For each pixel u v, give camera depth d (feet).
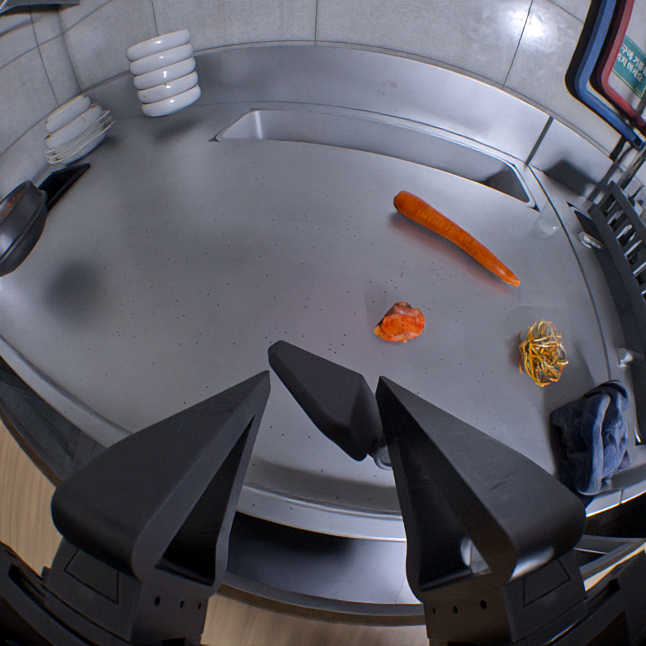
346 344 0.689
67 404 0.488
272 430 0.578
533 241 0.961
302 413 0.601
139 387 0.595
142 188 1.001
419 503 0.193
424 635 0.283
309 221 0.894
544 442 0.562
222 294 0.741
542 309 0.783
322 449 0.564
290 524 0.433
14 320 0.638
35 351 0.595
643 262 0.680
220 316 0.708
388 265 0.819
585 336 0.740
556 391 0.636
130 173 1.081
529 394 0.634
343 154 1.141
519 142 1.307
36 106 0.859
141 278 0.757
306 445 0.566
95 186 1.049
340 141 1.589
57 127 0.928
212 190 0.974
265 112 1.466
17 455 0.376
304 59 1.209
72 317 0.672
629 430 0.540
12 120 0.683
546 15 0.423
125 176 1.070
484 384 0.648
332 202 0.951
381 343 0.694
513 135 1.283
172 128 1.353
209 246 0.826
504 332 0.729
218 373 0.633
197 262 0.793
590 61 0.474
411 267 0.822
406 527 0.194
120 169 1.115
